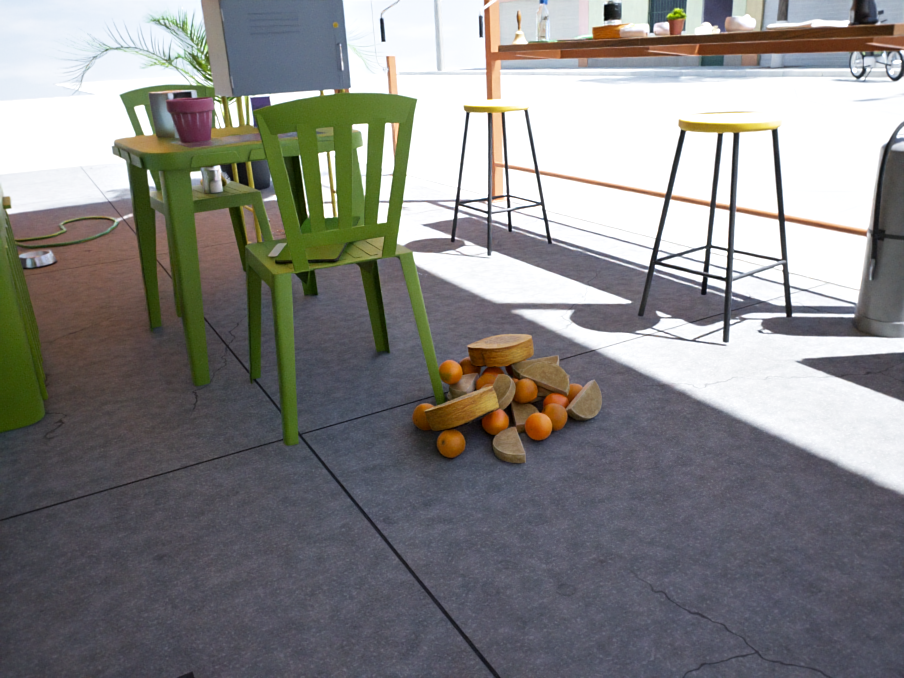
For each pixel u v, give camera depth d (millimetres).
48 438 2055
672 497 1647
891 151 2279
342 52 3729
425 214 4619
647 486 1692
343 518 1633
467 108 3509
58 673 1253
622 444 1874
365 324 2796
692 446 1848
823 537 1492
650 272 2641
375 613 1351
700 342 2473
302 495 1726
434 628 1309
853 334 2474
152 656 1279
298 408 2155
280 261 1957
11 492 1800
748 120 2284
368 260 1964
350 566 1479
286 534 1588
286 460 1880
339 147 1767
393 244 1975
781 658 1209
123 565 1516
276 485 1772
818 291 2899
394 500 1689
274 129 1693
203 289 3328
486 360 2157
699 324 2628
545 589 1389
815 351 2358
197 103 2274
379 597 1390
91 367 2526
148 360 2561
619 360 2367
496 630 1297
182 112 2271
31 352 2161
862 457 1763
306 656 1262
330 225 2178
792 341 2444
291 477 1803
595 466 1783
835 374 2194
